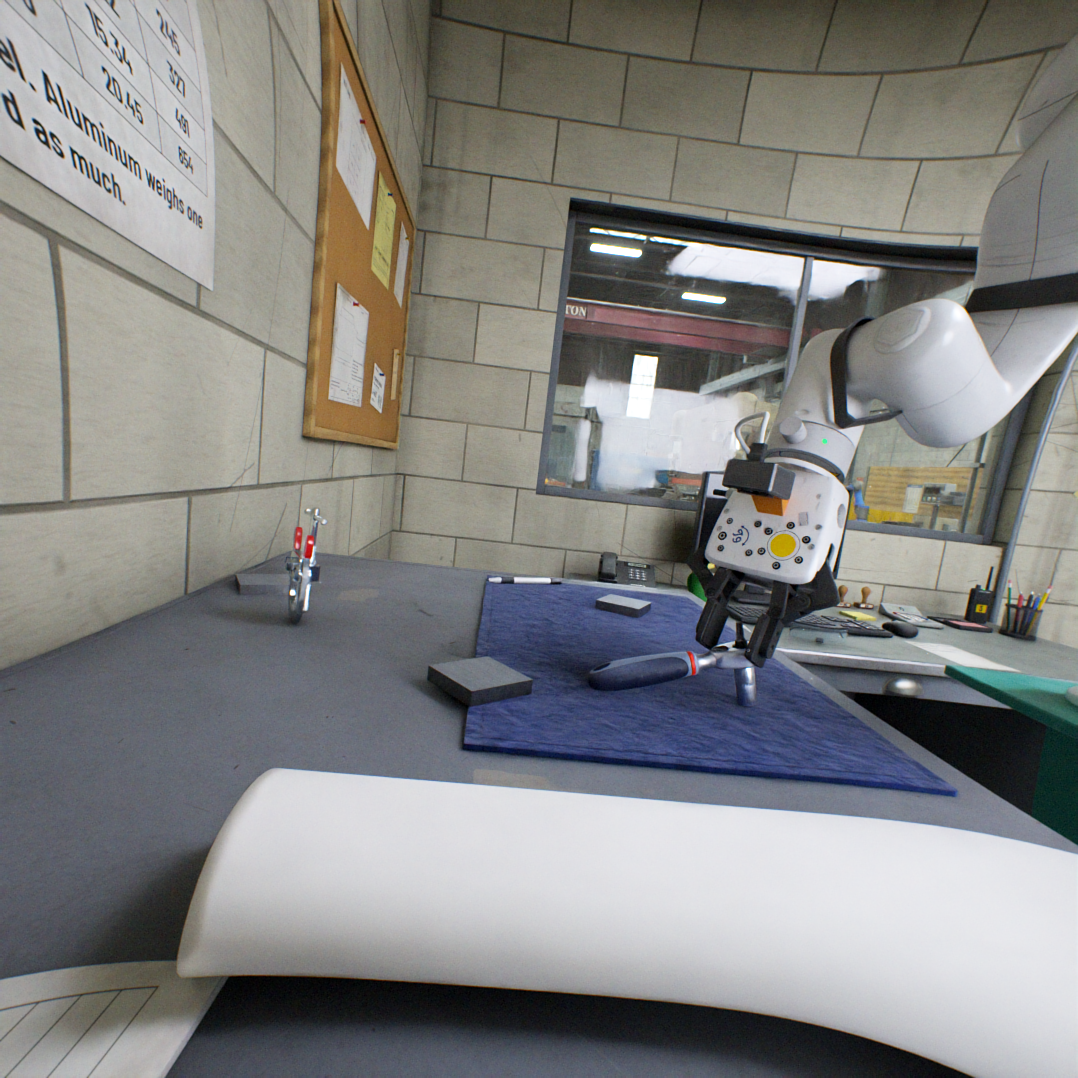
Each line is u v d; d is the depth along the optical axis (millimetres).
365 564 1024
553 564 2229
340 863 216
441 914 210
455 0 1960
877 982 217
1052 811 636
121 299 551
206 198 674
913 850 257
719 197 2076
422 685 517
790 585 534
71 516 514
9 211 452
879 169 2090
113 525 571
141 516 615
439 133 2005
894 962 219
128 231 552
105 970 221
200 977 217
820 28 2026
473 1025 213
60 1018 210
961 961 222
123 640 540
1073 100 502
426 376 2113
